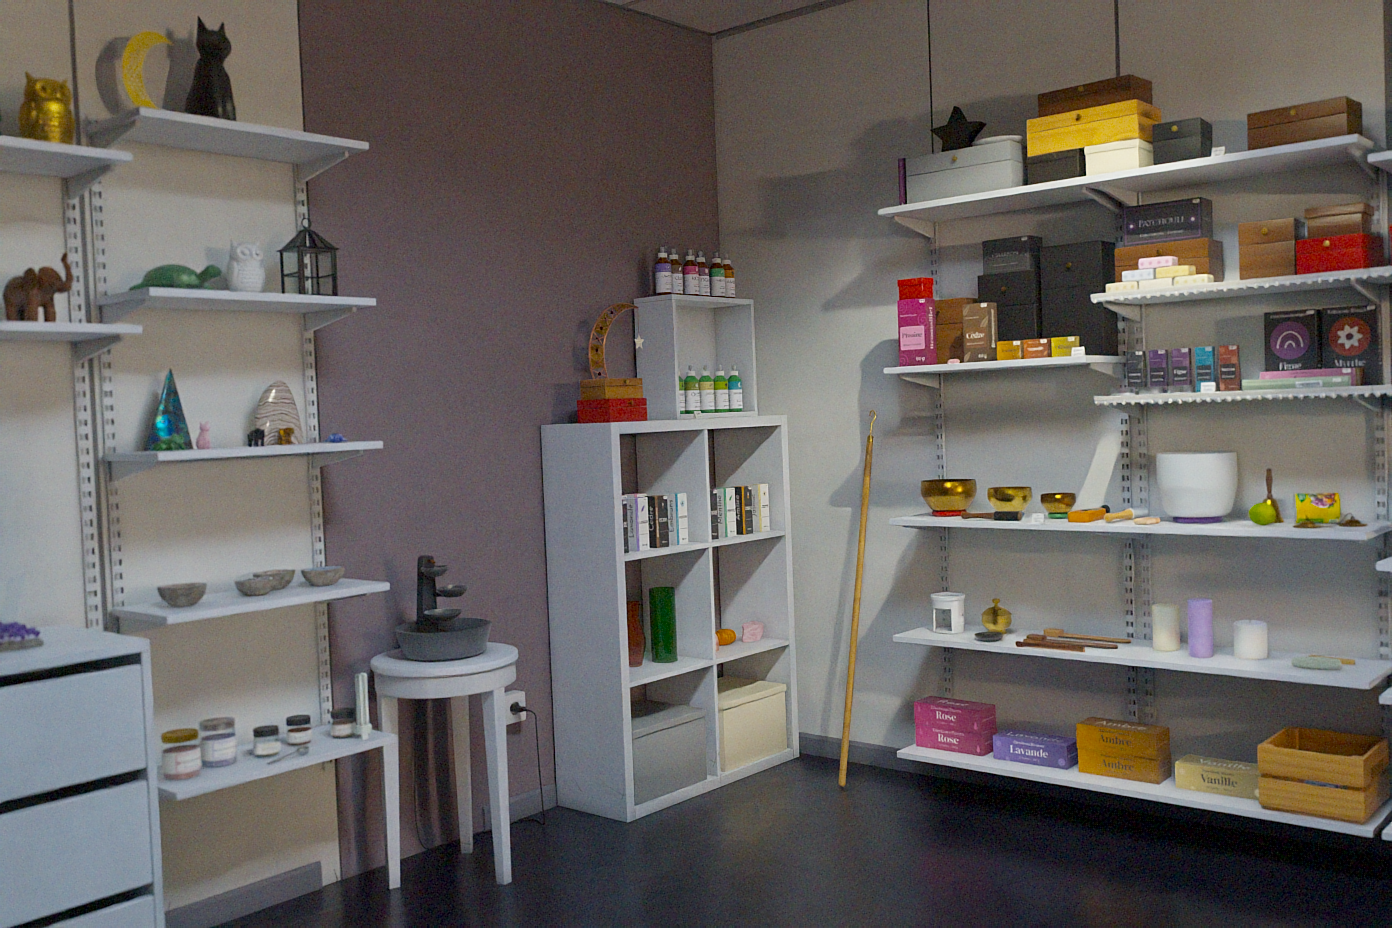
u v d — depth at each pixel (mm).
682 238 4423
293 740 3108
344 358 3395
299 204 3296
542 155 3934
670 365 4122
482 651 3354
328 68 3364
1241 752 3482
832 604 4337
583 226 4064
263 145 3046
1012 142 3578
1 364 2748
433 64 3623
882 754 4225
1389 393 2929
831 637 4346
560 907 3126
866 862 3352
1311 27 3274
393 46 3520
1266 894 3034
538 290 3917
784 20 4339
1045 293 3648
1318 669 3150
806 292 4340
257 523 3200
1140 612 3644
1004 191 3535
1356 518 3265
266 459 3220
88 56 2893
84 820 2467
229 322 3147
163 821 3012
